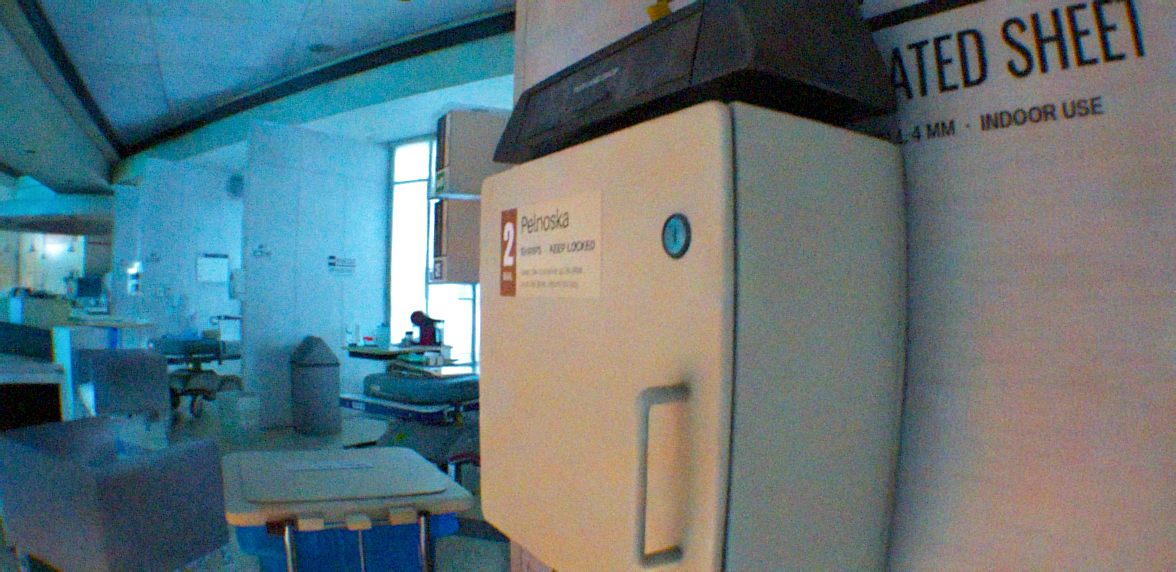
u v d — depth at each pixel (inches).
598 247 18.81
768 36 15.24
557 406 20.68
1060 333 13.86
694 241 15.33
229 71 231.16
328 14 187.82
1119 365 12.28
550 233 21.23
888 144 17.78
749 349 14.88
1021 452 14.58
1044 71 13.98
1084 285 13.29
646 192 16.95
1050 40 13.69
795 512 15.70
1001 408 15.27
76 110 225.37
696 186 15.29
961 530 15.90
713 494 14.48
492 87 202.16
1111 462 12.16
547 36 38.06
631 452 14.82
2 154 229.50
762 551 15.16
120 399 168.16
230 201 309.70
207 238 298.19
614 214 18.18
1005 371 15.26
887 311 17.54
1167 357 11.07
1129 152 12.02
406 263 268.53
